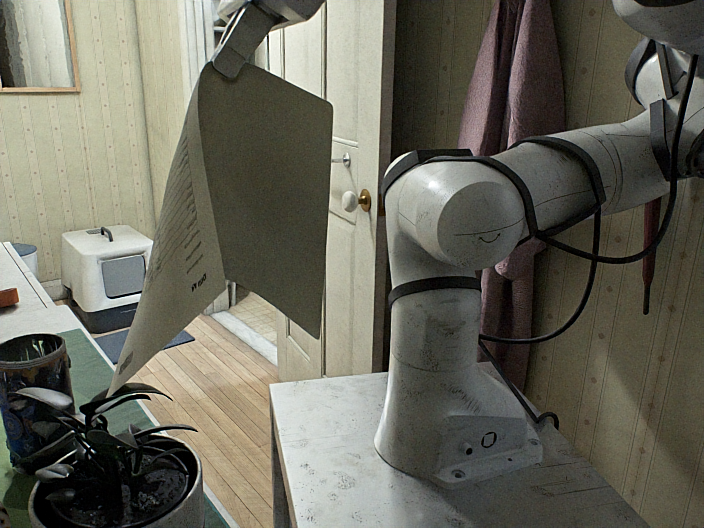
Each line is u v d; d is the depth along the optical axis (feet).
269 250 1.637
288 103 1.344
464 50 4.686
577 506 2.237
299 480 2.352
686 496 3.900
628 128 2.226
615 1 1.837
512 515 2.186
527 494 2.296
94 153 10.431
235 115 1.460
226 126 1.479
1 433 2.505
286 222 1.532
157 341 1.333
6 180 9.703
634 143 2.183
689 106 2.073
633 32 3.625
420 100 5.172
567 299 4.351
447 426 2.295
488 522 2.151
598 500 2.271
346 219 5.480
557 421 2.860
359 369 5.628
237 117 1.462
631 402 4.092
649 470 4.078
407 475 2.391
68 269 9.728
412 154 2.209
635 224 3.837
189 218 1.265
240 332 9.499
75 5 9.643
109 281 9.239
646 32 1.864
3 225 9.852
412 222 2.060
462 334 2.252
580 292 4.253
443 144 5.051
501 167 1.990
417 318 2.238
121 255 9.249
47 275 10.492
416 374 2.311
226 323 9.824
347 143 5.248
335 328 6.075
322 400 2.918
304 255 1.528
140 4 9.975
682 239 3.619
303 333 6.968
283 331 7.584
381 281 5.142
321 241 1.451
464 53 4.692
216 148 1.516
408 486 2.329
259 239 1.646
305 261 1.535
